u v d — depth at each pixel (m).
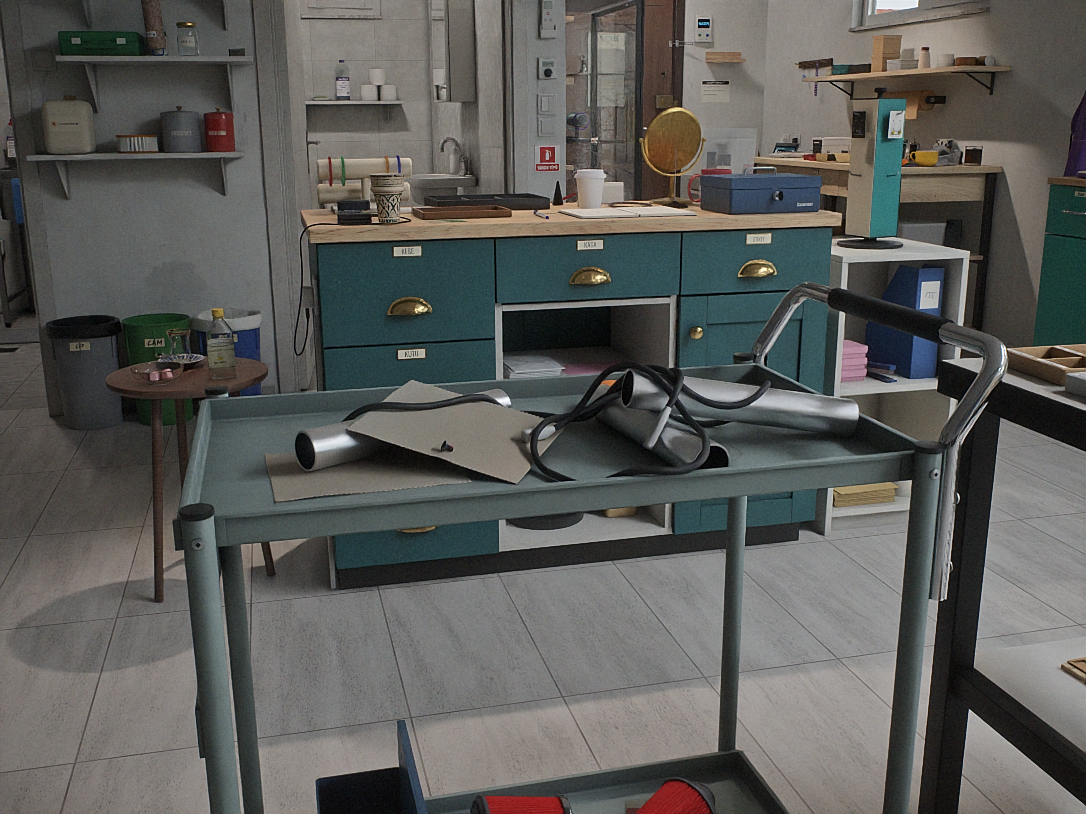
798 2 6.990
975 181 5.208
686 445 1.012
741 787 1.483
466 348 2.542
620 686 2.222
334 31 6.761
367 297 2.455
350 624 2.504
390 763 1.961
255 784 1.358
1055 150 4.812
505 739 2.034
